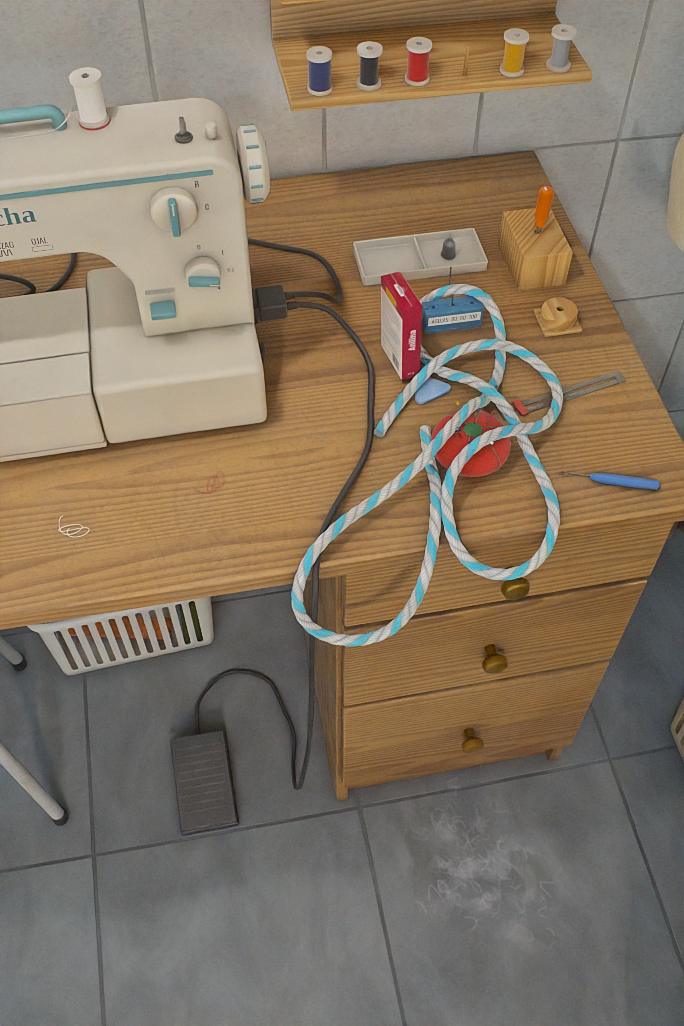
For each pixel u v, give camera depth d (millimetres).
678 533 1888
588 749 1635
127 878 1509
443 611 1123
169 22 1117
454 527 958
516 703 1356
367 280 1173
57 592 931
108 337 998
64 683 1700
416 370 1080
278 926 1470
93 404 972
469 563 958
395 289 1033
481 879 1512
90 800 1582
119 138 865
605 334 1134
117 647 1661
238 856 1531
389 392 1080
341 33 1152
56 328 1005
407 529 975
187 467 1019
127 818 1564
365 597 1056
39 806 1574
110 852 1534
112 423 996
